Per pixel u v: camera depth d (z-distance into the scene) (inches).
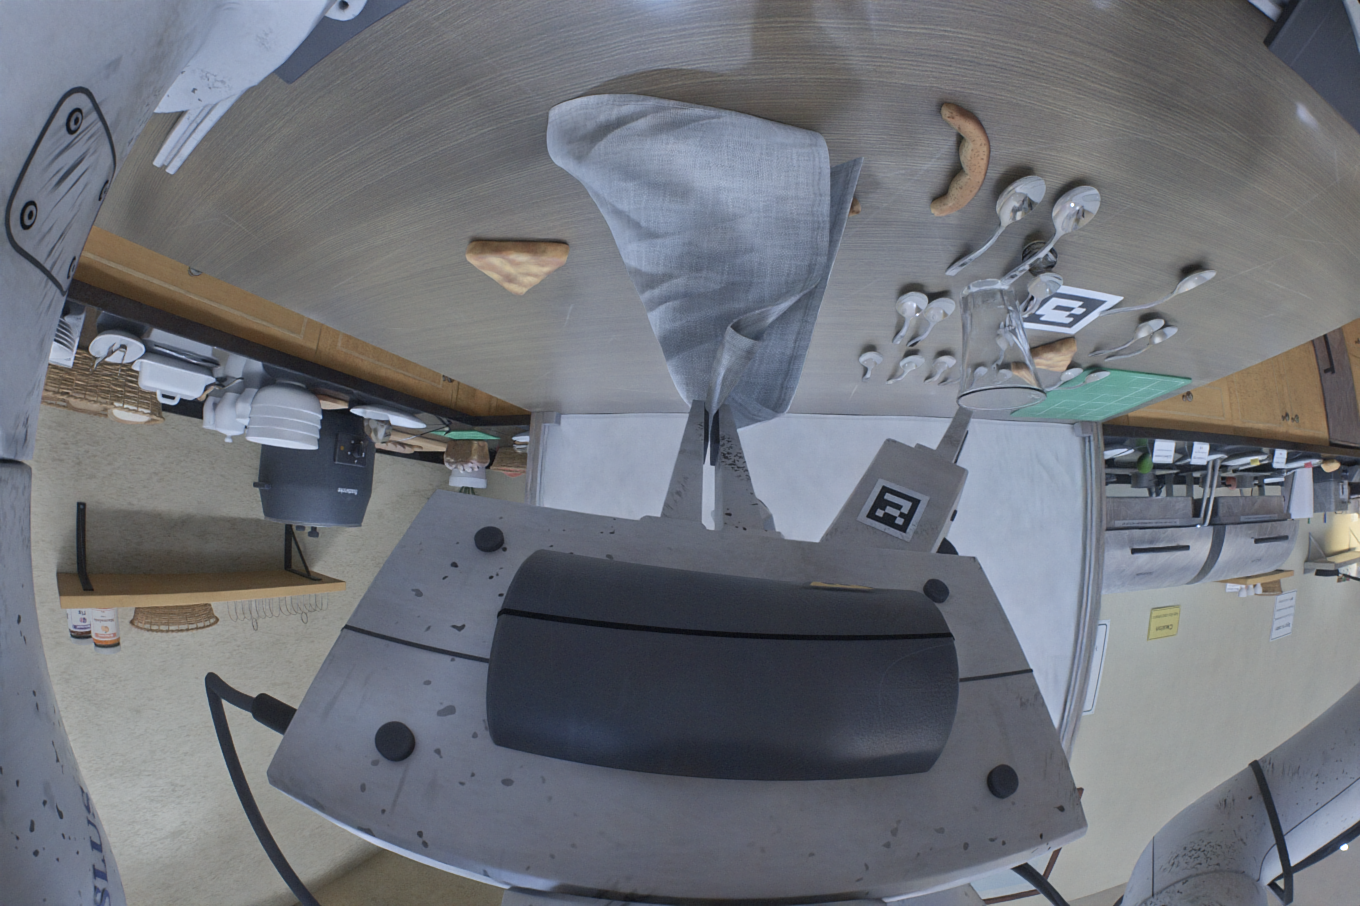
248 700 2.40
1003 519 29.38
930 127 6.79
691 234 7.36
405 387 37.33
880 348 19.47
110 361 15.94
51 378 10.80
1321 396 18.92
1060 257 9.77
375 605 2.74
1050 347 15.48
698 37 5.59
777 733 2.09
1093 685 49.22
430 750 2.03
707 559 3.59
